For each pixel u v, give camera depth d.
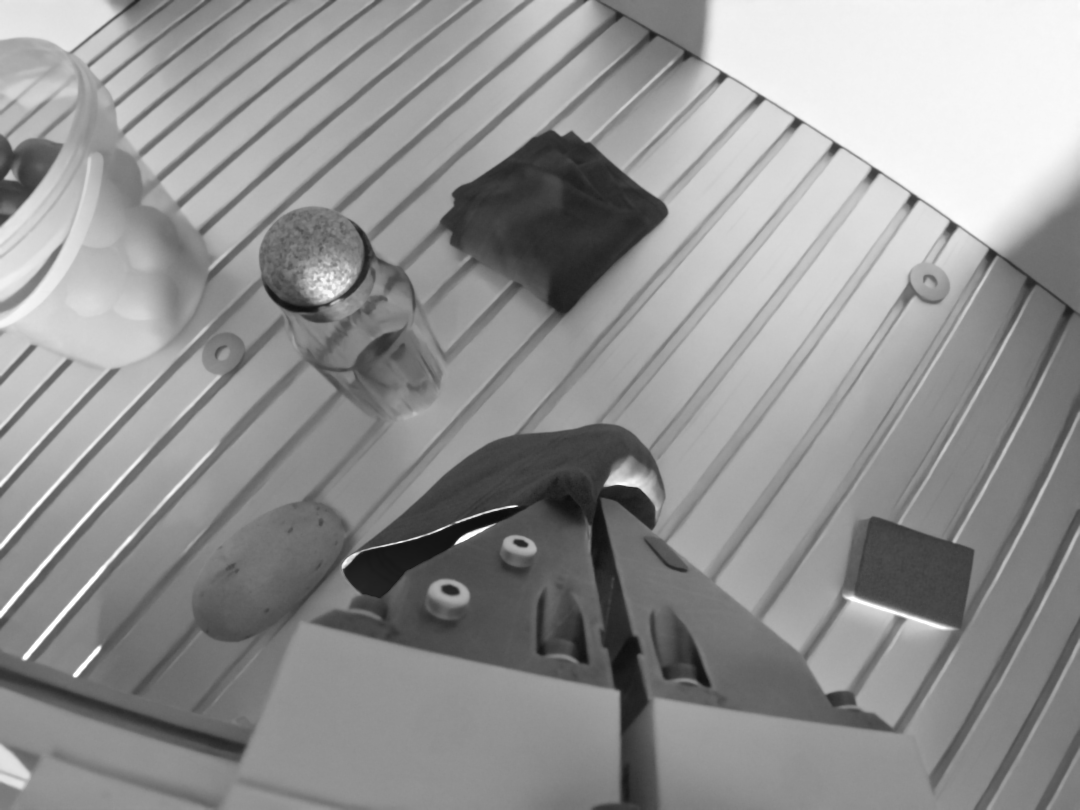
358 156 0.530
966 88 0.410
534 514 0.124
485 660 0.079
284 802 0.056
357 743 0.064
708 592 0.113
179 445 0.449
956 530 0.429
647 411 0.455
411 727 0.067
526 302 0.483
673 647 0.098
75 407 0.462
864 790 0.074
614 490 0.208
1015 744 0.385
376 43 0.574
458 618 0.086
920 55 0.416
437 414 0.455
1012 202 0.451
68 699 0.070
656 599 0.106
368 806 0.059
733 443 0.459
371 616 0.080
